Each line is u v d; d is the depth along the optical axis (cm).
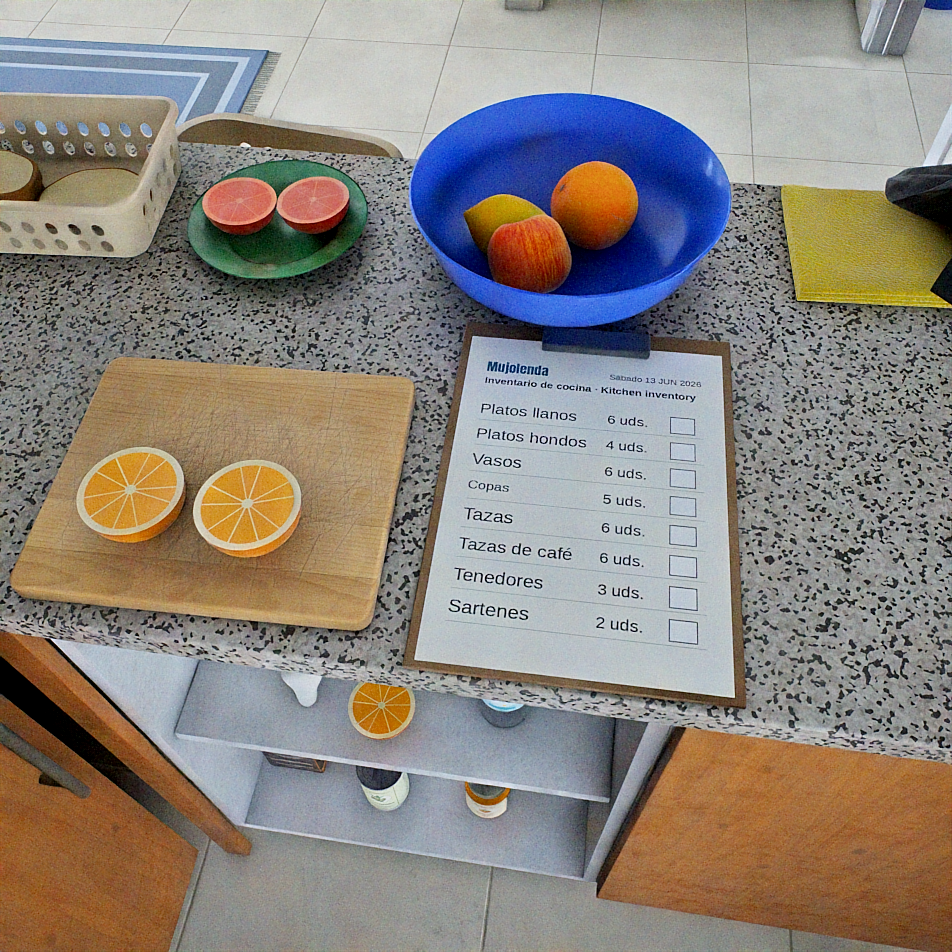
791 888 100.7
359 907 134.5
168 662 96.5
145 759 97.8
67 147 93.6
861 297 76.5
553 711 100.1
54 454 70.2
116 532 59.7
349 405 70.3
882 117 245.2
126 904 106.2
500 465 67.9
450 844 126.3
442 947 131.1
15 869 82.0
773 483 66.8
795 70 259.5
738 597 61.0
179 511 62.0
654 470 67.3
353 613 59.8
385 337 76.6
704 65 262.3
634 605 60.9
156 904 115.0
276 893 135.9
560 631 59.9
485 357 74.4
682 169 79.7
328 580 61.3
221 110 254.6
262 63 268.4
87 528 64.3
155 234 85.2
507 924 132.6
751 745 65.6
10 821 80.3
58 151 91.2
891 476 66.9
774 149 238.3
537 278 73.5
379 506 64.7
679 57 265.1
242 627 61.2
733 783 73.4
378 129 248.3
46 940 88.8
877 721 56.2
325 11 285.9
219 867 138.3
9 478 69.0
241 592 61.0
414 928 132.6
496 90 257.7
